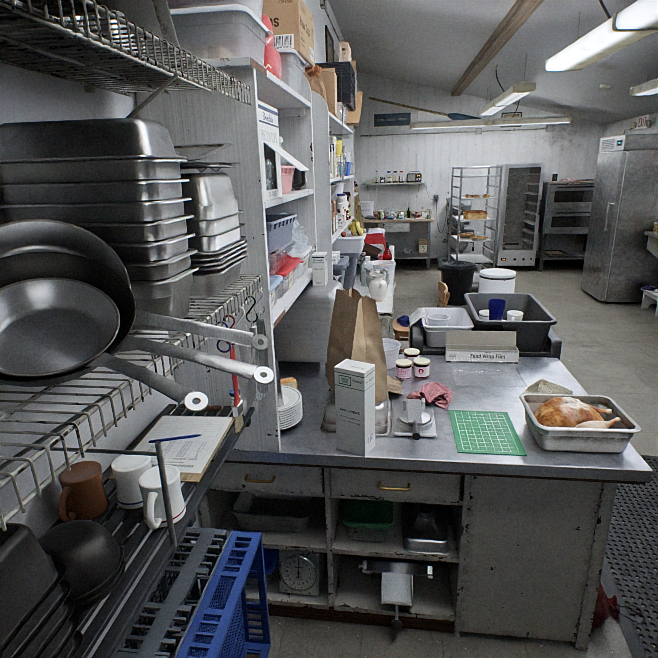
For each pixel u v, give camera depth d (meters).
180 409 1.523
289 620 1.962
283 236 1.817
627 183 5.698
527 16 3.865
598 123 8.004
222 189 1.165
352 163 4.786
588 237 6.557
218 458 1.255
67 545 0.841
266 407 1.610
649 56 4.308
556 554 1.700
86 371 0.696
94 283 0.818
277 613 1.977
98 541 0.864
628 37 2.827
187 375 1.612
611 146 5.897
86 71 1.028
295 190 2.135
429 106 8.254
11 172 0.832
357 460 1.626
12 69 0.927
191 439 1.339
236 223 1.249
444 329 2.505
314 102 2.972
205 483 1.156
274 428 1.631
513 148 8.284
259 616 1.984
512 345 2.373
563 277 7.673
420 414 1.759
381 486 1.683
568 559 1.700
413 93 8.225
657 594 2.019
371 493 1.697
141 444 1.322
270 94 1.750
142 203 0.807
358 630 1.911
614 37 2.823
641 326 5.304
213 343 1.563
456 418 1.839
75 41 0.795
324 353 2.187
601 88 5.625
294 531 1.891
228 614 1.355
